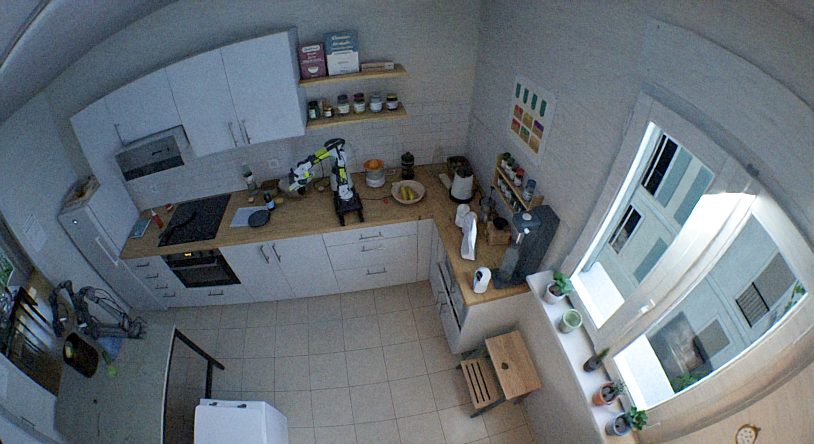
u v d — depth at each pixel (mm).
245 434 1095
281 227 1861
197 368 1820
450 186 2141
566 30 959
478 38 1776
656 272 706
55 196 1150
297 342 2139
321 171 2251
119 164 1248
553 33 1045
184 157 1826
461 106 2122
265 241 1841
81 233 1295
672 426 554
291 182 1643
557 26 1003
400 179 2261
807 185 187
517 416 1708
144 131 1301
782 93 210
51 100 901
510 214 1797
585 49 893
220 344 2030
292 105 1531
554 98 1173
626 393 791
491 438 1600
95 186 1386
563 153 1198
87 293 904
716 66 389
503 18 1402
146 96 1168
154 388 1037
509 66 1489
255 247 1857
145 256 1625
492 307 1582
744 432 241
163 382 1085
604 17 737
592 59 875
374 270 2284
